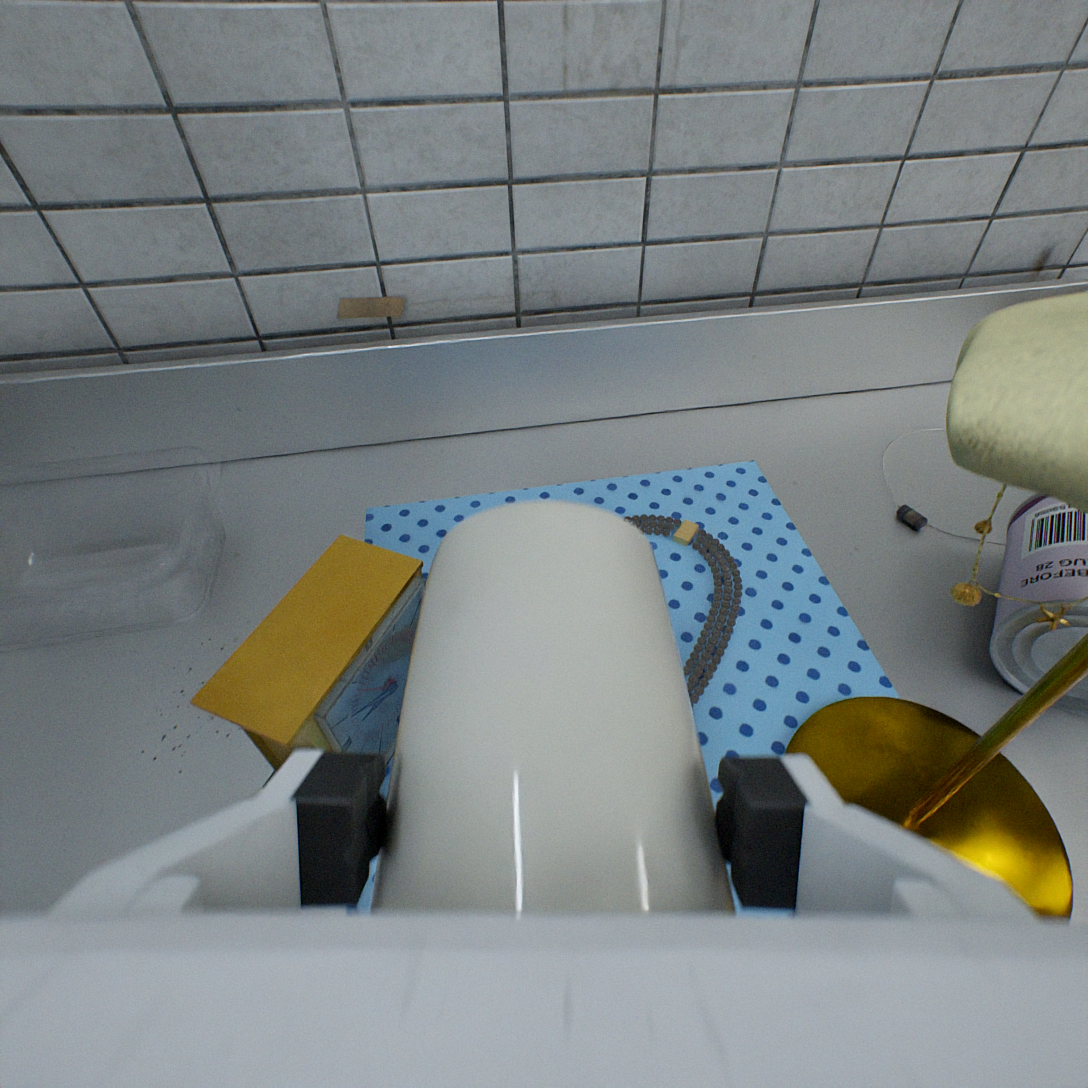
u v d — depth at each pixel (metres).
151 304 0.454
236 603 0.416
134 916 0.060
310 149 0.405
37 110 0.370
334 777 0.099
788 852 0.095
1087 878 0.299
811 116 0.446
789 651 0.387
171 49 0.361
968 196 0.510
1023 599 0.315
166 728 0.353
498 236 0.465
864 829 0.087
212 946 0.056
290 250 0.445
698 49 0.406
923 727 0.345
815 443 0.536
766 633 0.397
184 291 0.451
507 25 0.380
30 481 0.500
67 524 0.468
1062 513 0.369
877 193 0.494
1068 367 0.139
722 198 0.475
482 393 0.519
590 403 0.546
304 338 0.492
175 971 0.053
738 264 0.515
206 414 0.487
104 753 0.343
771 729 0.351
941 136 0.473
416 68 0.386
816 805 0.093
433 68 0.388
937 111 0.460
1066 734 0.350
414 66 0.385
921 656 0.386
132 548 0.451
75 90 0.367
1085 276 0.587
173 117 0.382
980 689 0.370
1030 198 0.521
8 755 0.343
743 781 0.100
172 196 0.410
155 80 0.369
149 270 0.438
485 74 0.394
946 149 0.480
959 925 0.060
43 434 0.474
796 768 0.104
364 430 0.523
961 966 0.055
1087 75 0.463
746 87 0.426
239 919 0.059
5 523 0.469
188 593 0.422
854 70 0.431
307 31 0.365
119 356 0.475
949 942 0.058
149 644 0.393
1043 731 0.351
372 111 0.397
